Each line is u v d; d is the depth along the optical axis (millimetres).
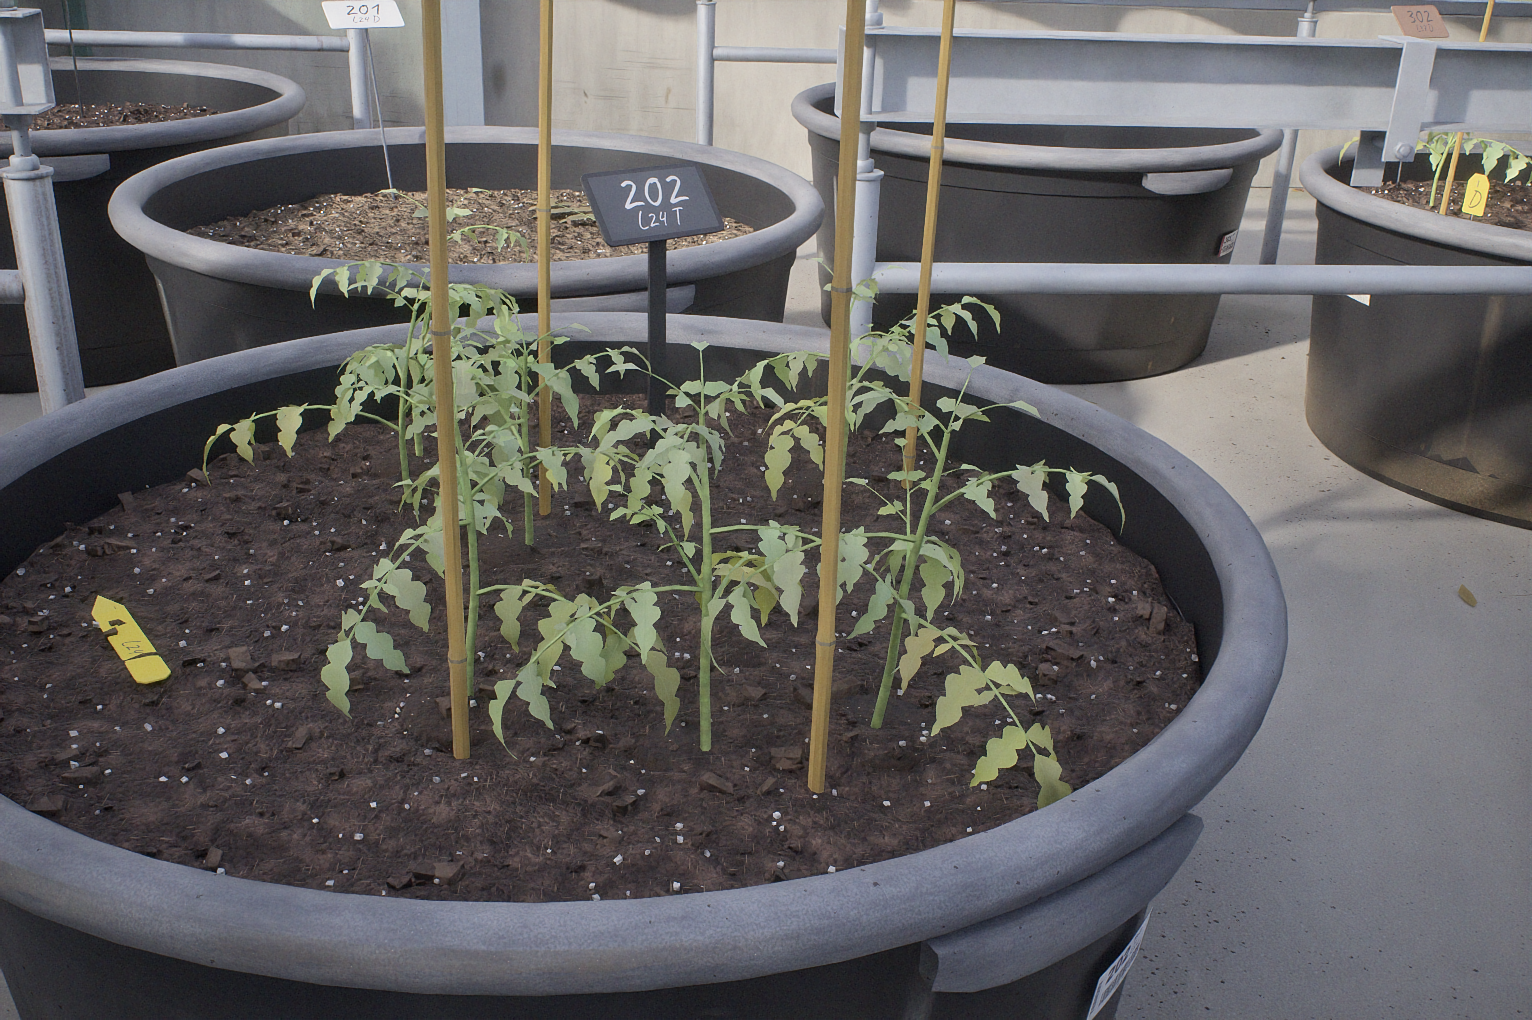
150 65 2618
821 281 2551
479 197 2062
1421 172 2332
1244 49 1242
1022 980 685
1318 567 1740
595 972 534
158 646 846
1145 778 639
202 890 546
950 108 1231
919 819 723
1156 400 2279
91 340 2118
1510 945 1126
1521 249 1706
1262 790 1306
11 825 577
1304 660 1529
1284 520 1866
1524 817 1283
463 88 3473
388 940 531
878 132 2216
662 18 3560
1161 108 1253
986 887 579
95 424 1010
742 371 1256
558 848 690
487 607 905
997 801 728
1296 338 2621
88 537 965
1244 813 1273
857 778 754
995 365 2319
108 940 555
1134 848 630
